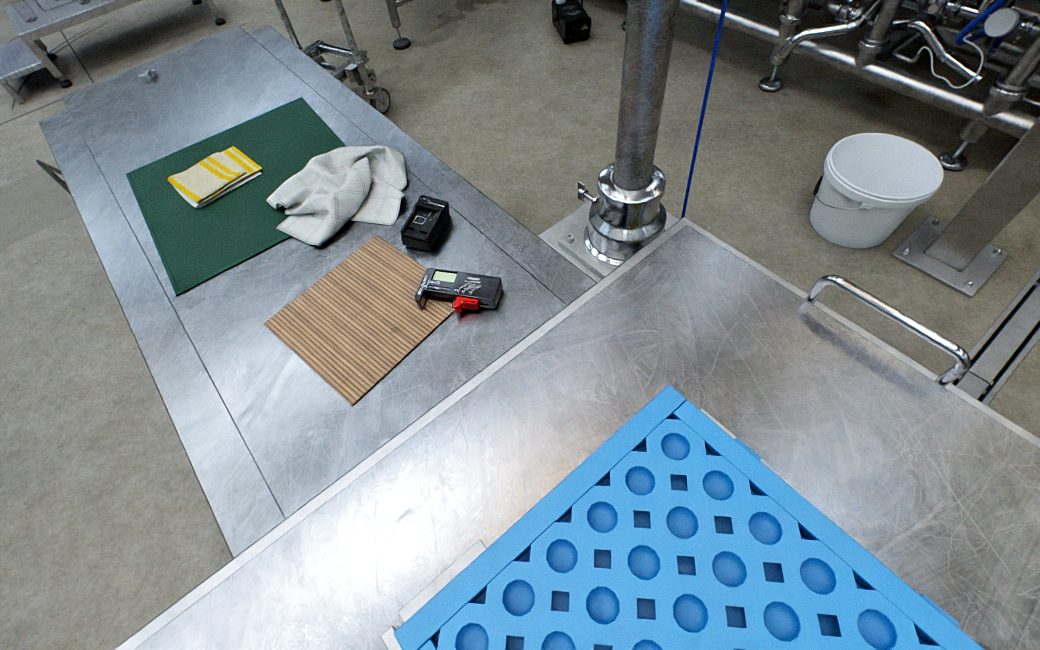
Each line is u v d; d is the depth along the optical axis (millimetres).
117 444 1579
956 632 323
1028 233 1734
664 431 415
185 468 1513
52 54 3138
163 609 1297
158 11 3424
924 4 1838
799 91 2300
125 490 1490
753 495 381
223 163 899
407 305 690
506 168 2172
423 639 347
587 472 402
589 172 2111
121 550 1392
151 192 883
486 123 2370
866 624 340
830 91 2280
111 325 1861
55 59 3147
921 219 1811
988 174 1907
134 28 3304
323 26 3083
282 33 3078
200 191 851
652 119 555
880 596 338
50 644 1274
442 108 2472
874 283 1673
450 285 675
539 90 2487
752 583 349
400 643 347
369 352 651
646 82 518
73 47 3222
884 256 1732
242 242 791
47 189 2376
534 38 2779
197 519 1422
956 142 2020
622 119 567
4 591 1357
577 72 2549
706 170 2055
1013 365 1470
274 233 796
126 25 3341
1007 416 1388
